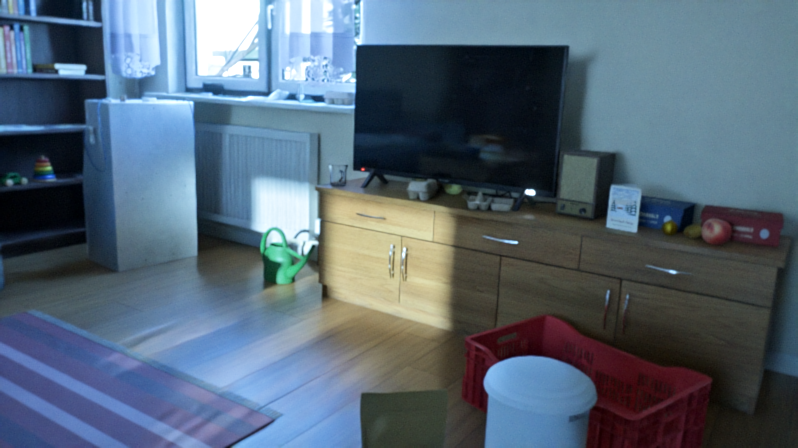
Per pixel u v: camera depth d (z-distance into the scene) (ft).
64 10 11.929
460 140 8.517
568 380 4.295
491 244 7.856
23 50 10.693
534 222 7.449
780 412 6.707
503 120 8.136
